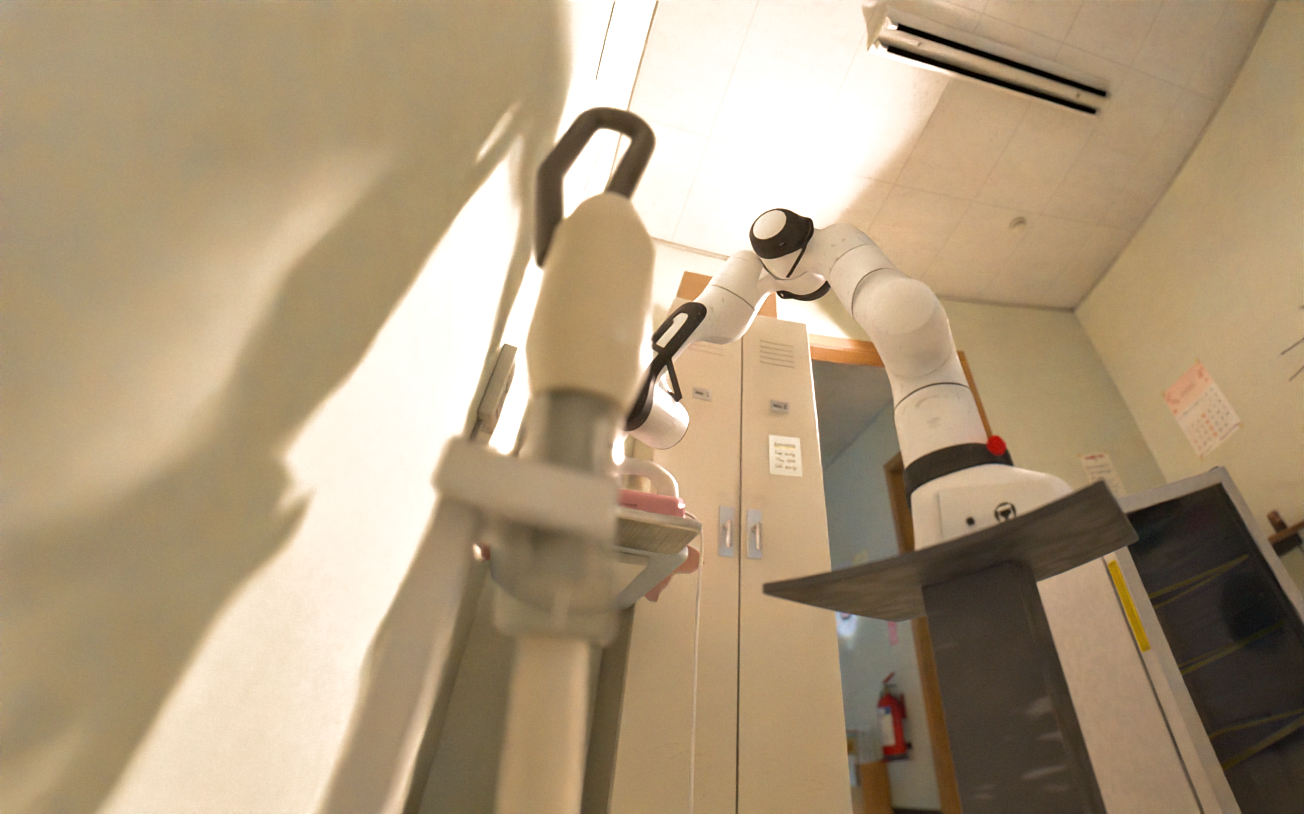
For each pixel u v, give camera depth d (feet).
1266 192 6.009
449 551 0.533
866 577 1.067
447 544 0.542
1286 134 5.973
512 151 1.572
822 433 10.530
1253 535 1.943
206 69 0.340
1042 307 8.984
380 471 0.818
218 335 0.362
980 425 1.691
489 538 0.653
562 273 1.119
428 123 0.883
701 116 7.503
